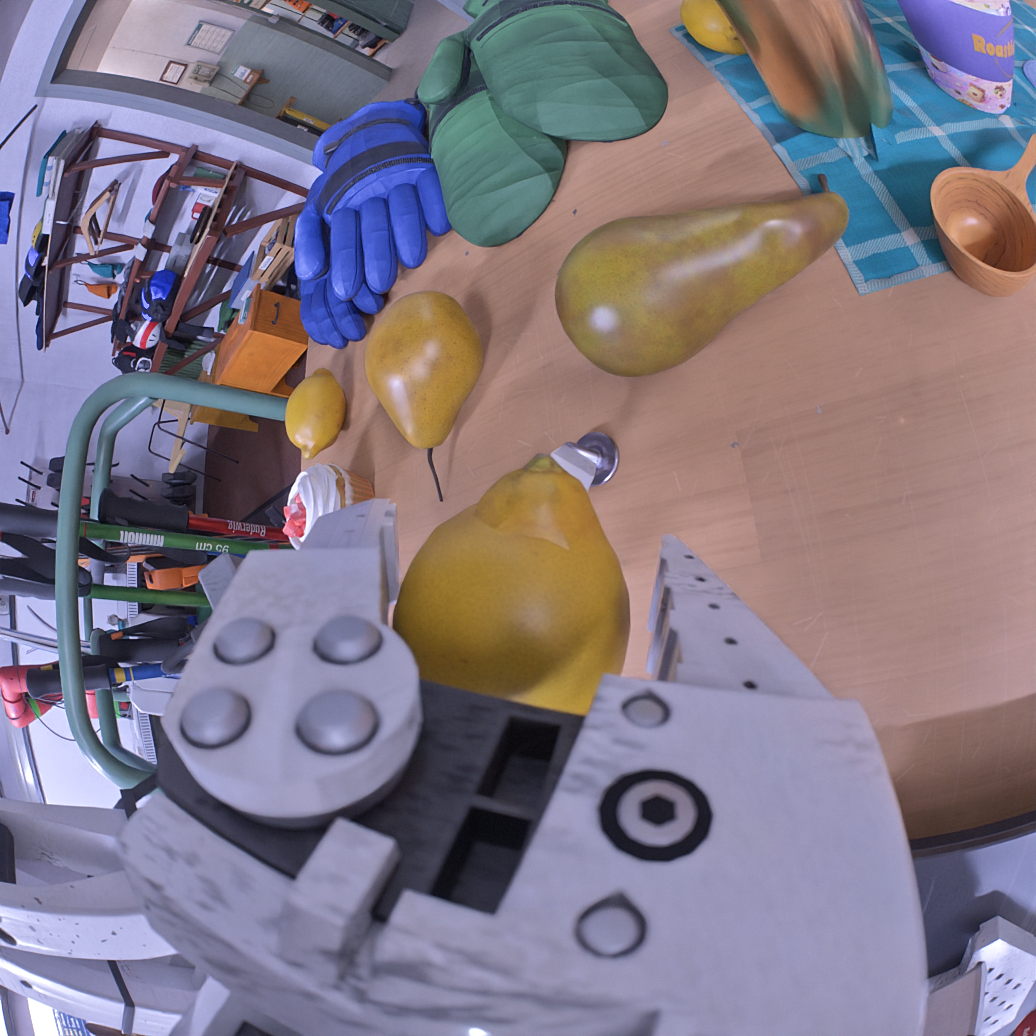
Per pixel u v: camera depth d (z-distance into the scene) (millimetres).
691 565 84
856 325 141
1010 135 64
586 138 183
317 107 2439
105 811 85
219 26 1331
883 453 135
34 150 713
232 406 438
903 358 129
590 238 151
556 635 76
